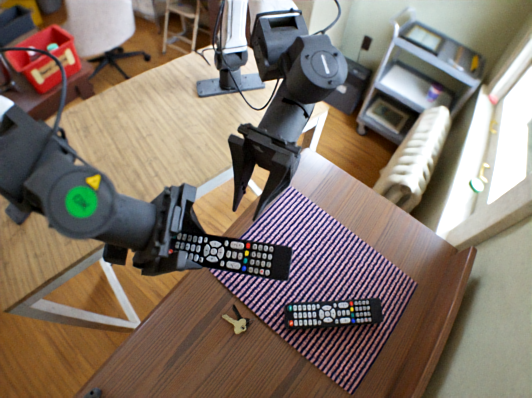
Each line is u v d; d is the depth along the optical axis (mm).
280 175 317
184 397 399
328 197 613
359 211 600
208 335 454
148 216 277
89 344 1155
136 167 595
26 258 467
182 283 497
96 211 188
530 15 988
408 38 1284
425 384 354
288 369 434
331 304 472
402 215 602
